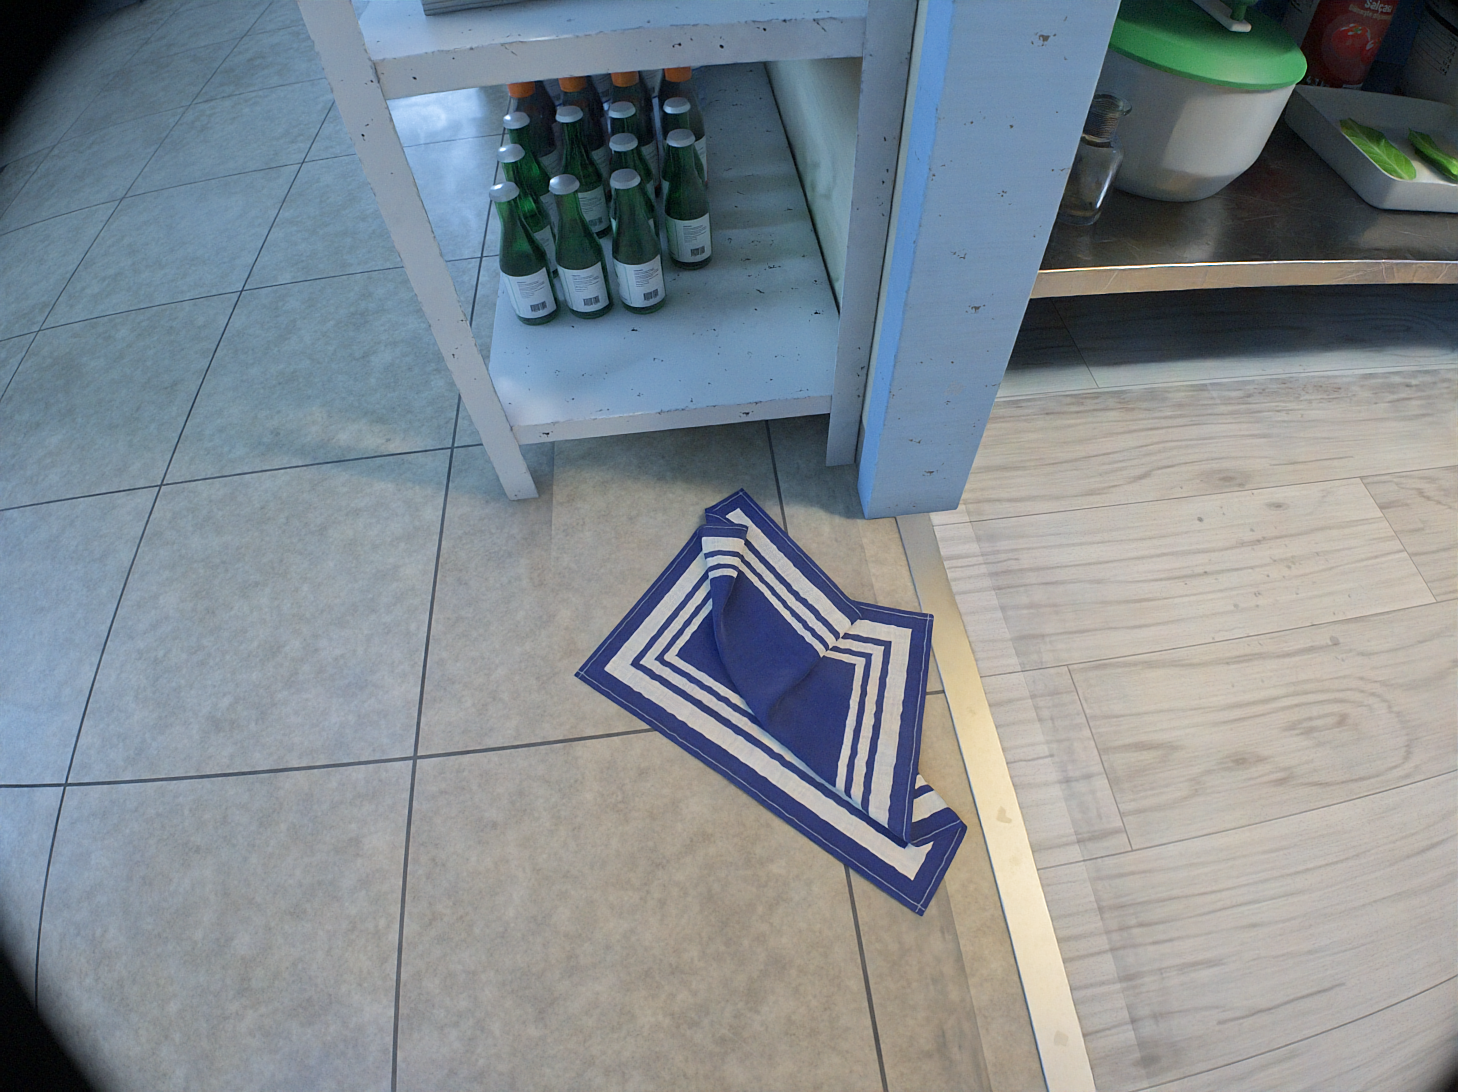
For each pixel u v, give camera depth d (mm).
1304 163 905
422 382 1006
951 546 856
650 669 770
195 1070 552
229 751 717
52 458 940
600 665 773
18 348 1079
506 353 862
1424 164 927
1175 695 753
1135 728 734
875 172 611
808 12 512
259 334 1070
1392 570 836
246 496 898
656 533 866
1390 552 850
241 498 897
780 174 1072
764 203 1030
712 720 739
